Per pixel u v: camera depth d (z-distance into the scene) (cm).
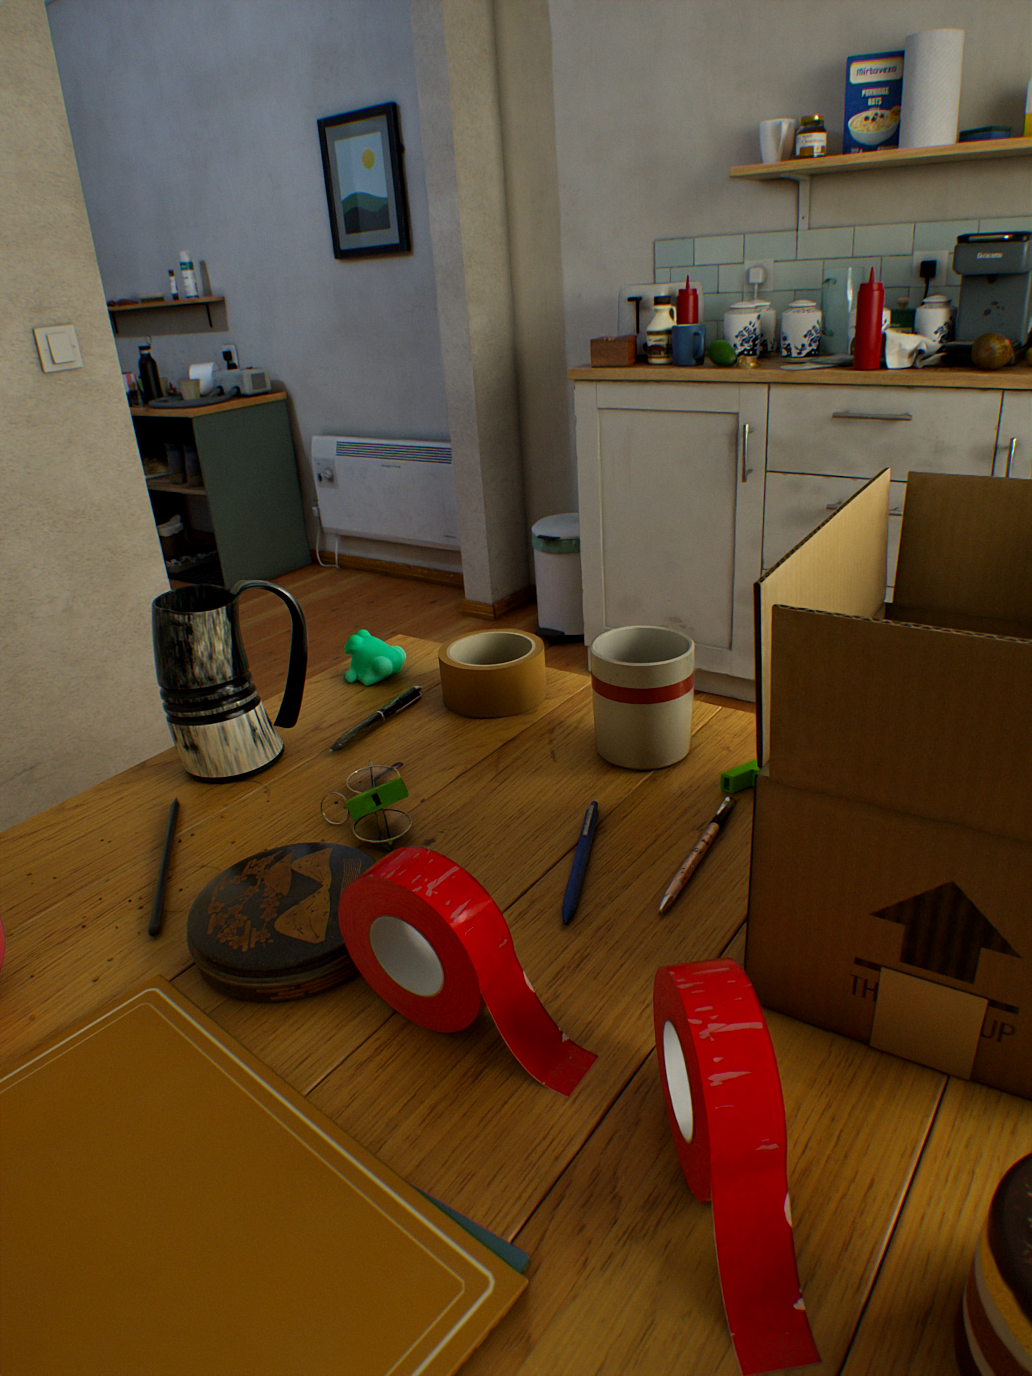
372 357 334.6
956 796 37.2
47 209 169.5
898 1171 38.5
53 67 164.3
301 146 316.3
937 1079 42.8
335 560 389.1
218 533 354.2
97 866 64.2
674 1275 35.2
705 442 219.4
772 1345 32.4
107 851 65.9
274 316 356.6
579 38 244.9
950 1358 31.4
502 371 293.7
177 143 351.9
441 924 43.8
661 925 54.7
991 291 189.3
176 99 343.1
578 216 265.9
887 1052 44.4
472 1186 39.4
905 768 37.9
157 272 388.8
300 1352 32.4
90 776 201.9
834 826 41.2
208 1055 46.2
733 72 225.6
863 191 219.1
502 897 58.2
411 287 311.8
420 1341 32.6
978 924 39.1
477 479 297.1
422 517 339.3
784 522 214.5
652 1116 42.2
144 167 368.5
